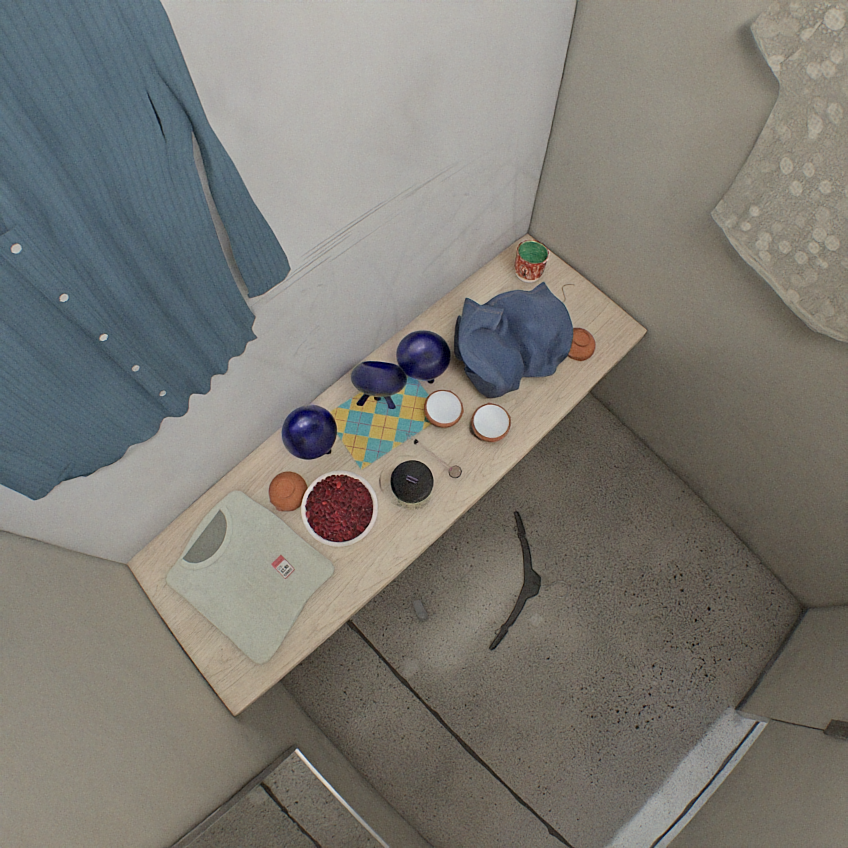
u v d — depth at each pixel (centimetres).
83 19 28.8
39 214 39.4
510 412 120.4
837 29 44.5
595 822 125.1
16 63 27.5
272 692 129.0
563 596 149.3
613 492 160.5
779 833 79.3
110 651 75.9
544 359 117.4
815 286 79.6
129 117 39.1
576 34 81.4
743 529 148.4
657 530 155.7
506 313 121.6
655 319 123.1
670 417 144.8
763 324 95.9
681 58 69.9
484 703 139.3
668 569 151.3
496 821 126.6
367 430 119.0
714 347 112.4
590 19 76.7
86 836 40.6
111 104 37.0
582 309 130.2
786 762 96.3
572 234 125.9
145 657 85.2
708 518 156.5
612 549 154.1
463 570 153.2
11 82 28.5
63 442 61.8
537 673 141.9
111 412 65.3
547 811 127.1
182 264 57.1
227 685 99.7
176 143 44.7
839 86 52.8
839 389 88.5
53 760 45.6
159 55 35.9
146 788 56.2
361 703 139.8
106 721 60.5
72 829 39.8
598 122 94.1
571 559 153.5
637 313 127.1
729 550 152.5
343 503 106.2
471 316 114.8
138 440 73.2
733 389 115.9
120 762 56.0
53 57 29.4
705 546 153.3
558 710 137.8
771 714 116.8
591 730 135.2
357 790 118.8
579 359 124.1
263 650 100.5
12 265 39.6
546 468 163.7
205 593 104.4
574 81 90.6
